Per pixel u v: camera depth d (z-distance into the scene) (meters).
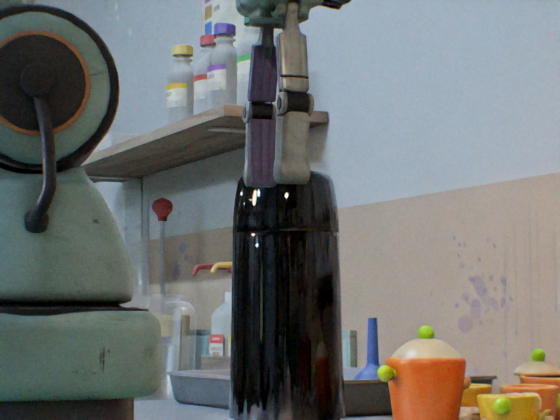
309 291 1.246
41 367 0.587
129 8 2.855
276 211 1.250
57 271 0.602
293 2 0.678
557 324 1.511
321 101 2.045
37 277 0.599
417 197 1.788
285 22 0.678
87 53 0.624
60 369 0.589
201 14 2.485
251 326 1.250
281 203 1.250
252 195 1.263
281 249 1.245
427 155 1.768
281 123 0.669
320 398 1.242
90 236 0.614
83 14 3.148
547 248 1.532
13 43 0.612
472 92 1.677
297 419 1.232
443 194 1.731
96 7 3.060
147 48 2.748
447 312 1.715
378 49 1.892
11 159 0.619
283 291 1.242
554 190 1.523
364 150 1.921
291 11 0.678
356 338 1.927
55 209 0.605
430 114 1.764
